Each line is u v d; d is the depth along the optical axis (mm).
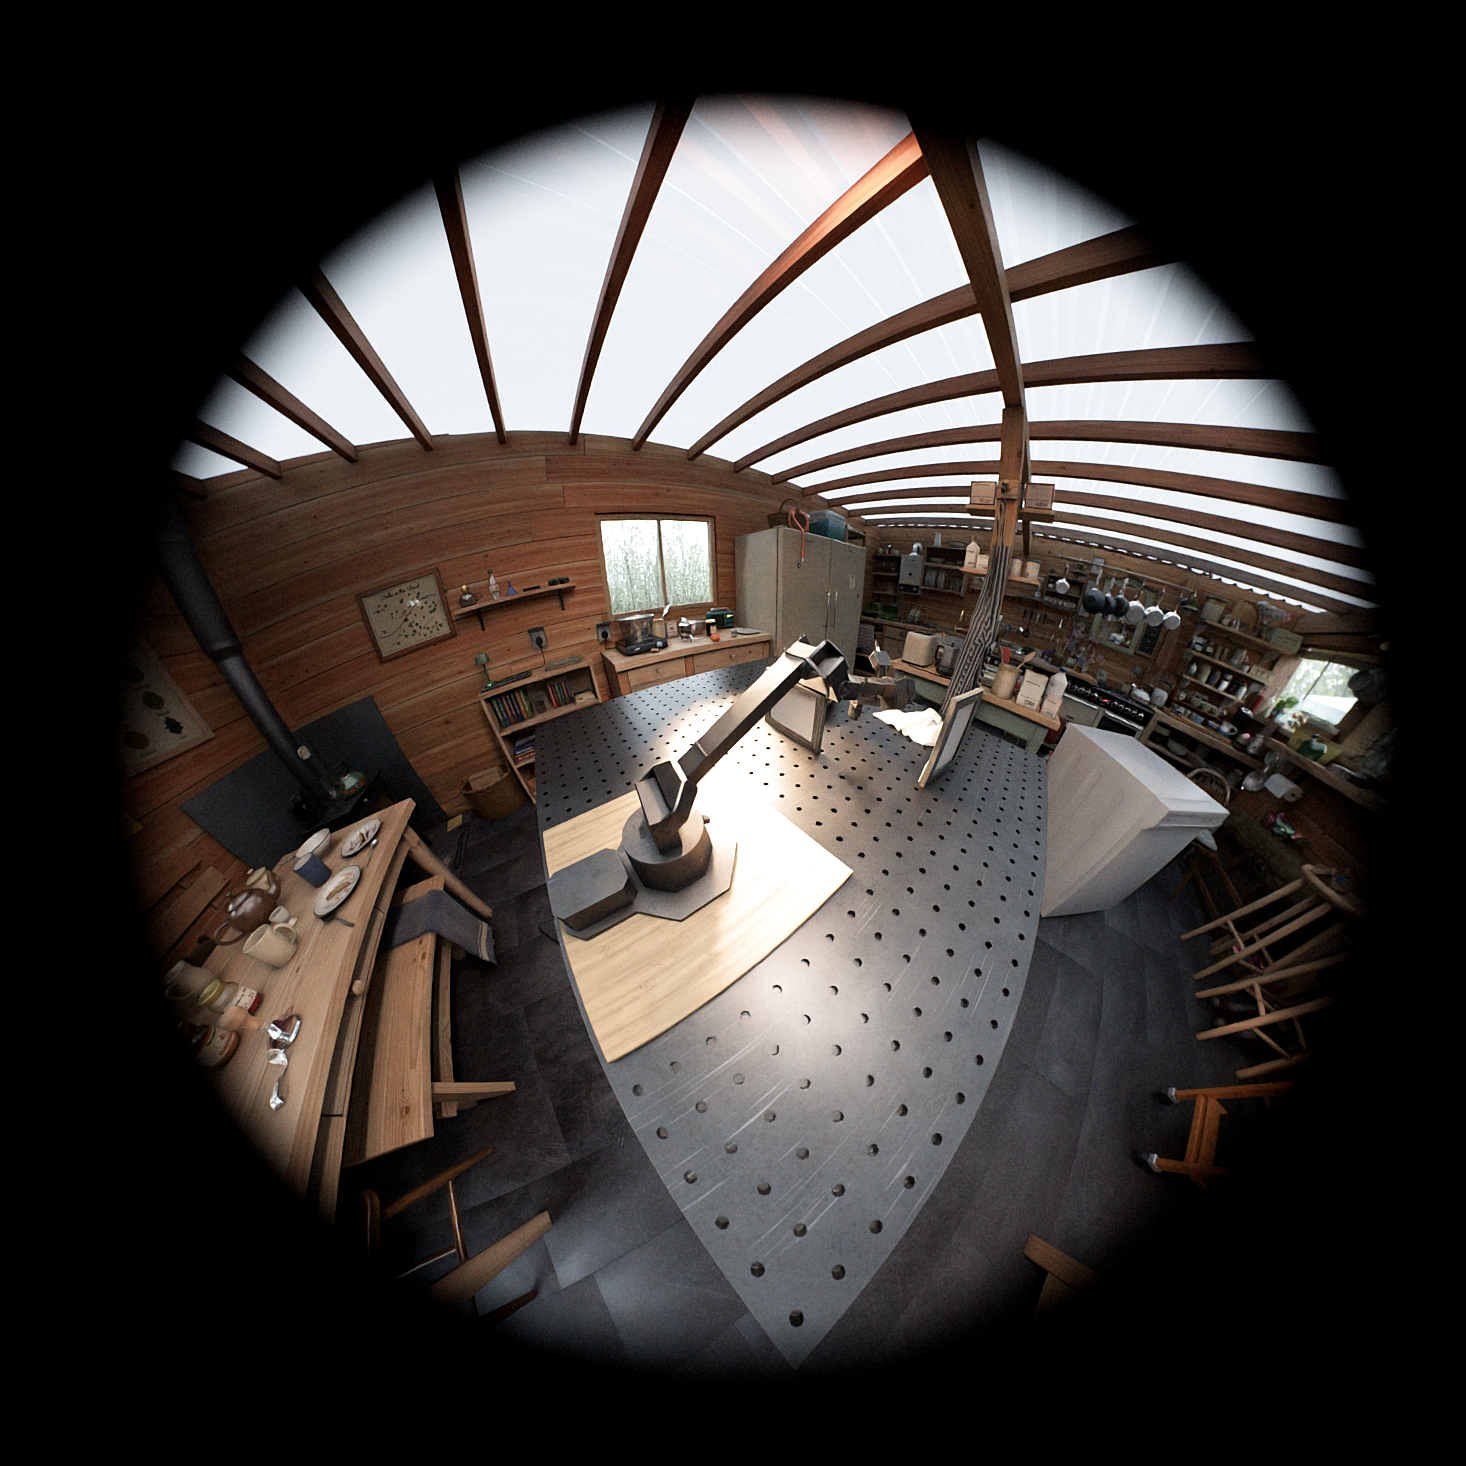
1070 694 1708
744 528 2044
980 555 877
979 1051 151
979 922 288
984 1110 317
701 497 1697
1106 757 637
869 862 408
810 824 487
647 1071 169
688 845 341
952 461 1124
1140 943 502
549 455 963
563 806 515
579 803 526
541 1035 565
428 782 1245
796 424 1111
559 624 1544
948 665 1264
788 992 252
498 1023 546
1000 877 342
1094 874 597
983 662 948
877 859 412
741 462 1610
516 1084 390
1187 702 915
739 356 600
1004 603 2314
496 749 1555
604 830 453
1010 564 793
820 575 2014
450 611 1033
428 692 1099
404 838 569
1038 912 271
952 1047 165
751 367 670
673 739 749
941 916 310
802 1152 108
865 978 257
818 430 1074
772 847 431
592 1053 561
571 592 1501
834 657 336
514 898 1043
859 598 2467
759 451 1444
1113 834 553
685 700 982
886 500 2132
